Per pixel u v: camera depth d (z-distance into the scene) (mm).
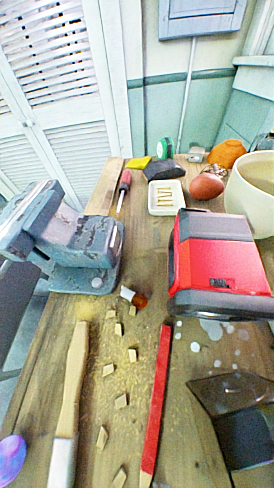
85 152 982
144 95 734
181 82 675
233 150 362
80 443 130
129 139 867
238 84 590
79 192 1300
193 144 924
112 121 806
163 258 243
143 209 324
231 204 215
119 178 421
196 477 110
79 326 182
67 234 188
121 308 204
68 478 108
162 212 292
